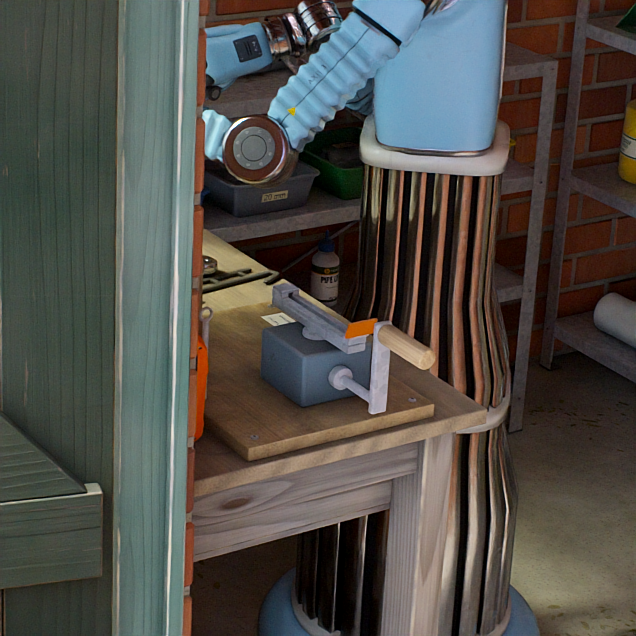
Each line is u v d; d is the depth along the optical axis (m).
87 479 1.770
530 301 4.204
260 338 2.471
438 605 2.464
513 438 4.293
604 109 4.531
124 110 1.675
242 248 4.089
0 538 1.739
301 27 2.812
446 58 2.665
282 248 4.145
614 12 4.443
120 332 1.755
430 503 2.391
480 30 2.649
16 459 1.715
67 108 1.628
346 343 2.240
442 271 2.825
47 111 1.624
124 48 1.653
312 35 2.791
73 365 1.722
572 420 4.396
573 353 4.756
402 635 2.473
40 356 1.708
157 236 1.739
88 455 1.761
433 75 2.676
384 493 2.436
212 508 2.220
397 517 2.436
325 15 2.794
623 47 4.232
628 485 4.110
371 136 2.799
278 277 2.713
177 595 1.886
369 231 2.804
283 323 2.520
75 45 1.610
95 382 1.735
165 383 1.802
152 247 1.741
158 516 1.854
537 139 4.049
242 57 2.768
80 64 1.618
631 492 4.080
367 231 2.807
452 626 2.999
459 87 2.679
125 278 1.736
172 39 1.676
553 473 4.143
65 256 1.679
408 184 2.780
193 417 1.886
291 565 3.721
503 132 2.852
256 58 2.781
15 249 1.661
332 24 2.788
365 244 2.816
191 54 1.678
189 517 1.933
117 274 1.739
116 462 1.810
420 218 2.774
